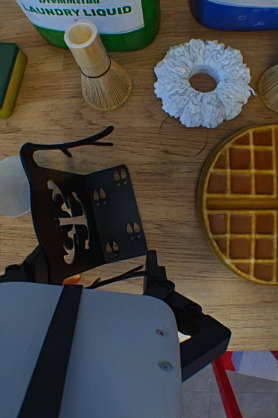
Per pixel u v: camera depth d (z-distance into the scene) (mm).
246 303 300
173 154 313
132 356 93
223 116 295
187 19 316
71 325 99
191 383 1184
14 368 79
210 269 306
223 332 133
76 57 231
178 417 75
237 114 289
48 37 304
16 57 310
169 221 312
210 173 271
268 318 297
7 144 334
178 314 155
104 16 251
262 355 852
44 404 60
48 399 62
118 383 80
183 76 292
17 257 328
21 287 130
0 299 117
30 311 110
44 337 95
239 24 292
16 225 330
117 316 115
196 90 313
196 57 288
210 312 304
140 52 321
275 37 305
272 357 848
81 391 75
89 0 228
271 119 303
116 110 321
